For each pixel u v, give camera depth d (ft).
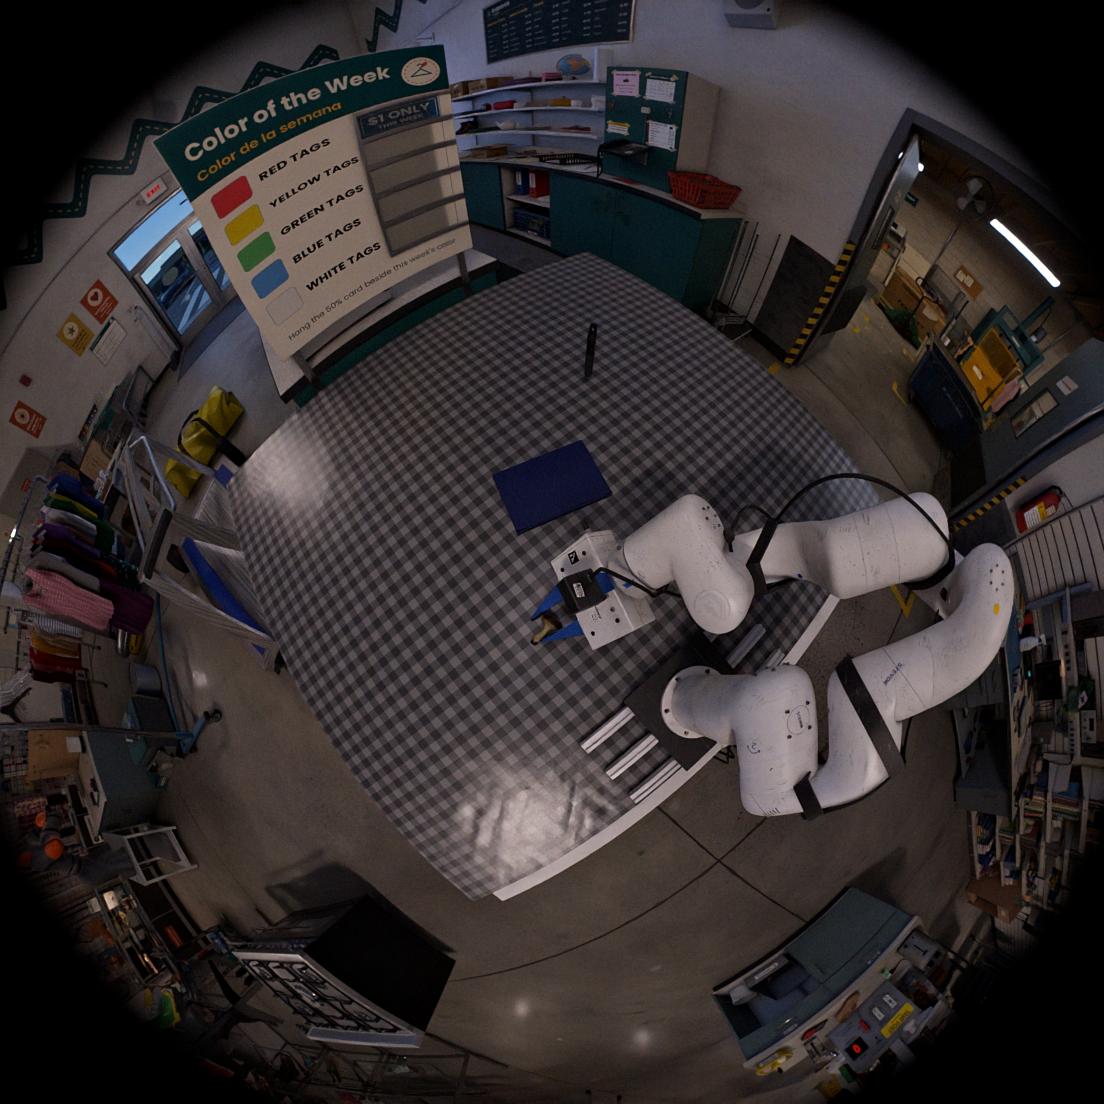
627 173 3.901
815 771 0.907
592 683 2.062
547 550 2.276
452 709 2.024
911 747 3.928
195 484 5.728
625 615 1.549
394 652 2.113
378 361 2.764
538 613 2.047
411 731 1.982
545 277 3.056
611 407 2.560
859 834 3.517
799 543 1.241
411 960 2.324
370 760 1.920
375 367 2.744
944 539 0.637
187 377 7.255
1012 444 1.623
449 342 2.788
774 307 5.338
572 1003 2.575
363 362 2.774
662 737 1.886
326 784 4.199
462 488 2.395
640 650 2.109
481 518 2.337
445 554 2.276
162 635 4.713
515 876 1.707
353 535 2.320
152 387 7.653
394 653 2.111
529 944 3.382
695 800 4.172
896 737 0.666
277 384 2.549
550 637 2.006
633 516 2.330
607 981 2.904
